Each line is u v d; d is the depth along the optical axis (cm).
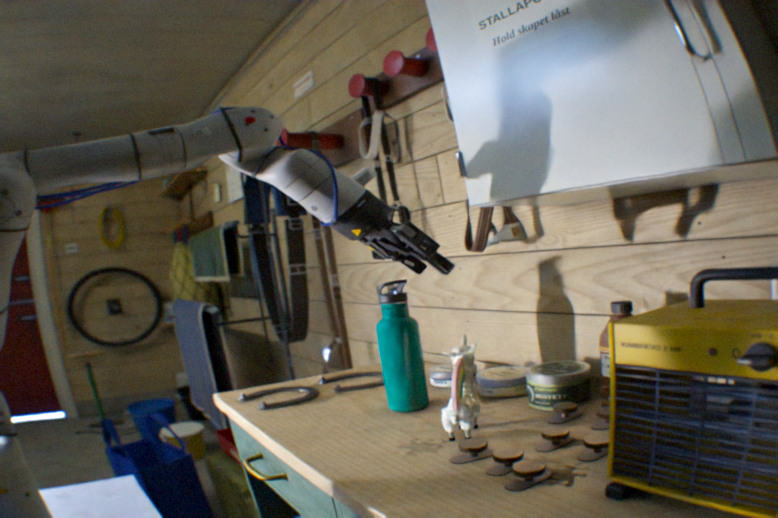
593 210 81.5
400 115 122.8
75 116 240.0
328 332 176.6
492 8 62.6
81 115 240.8
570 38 53.6
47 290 317.3
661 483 40.2
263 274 185.3
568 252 87.7
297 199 63.9
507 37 62.0
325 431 79.4
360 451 69.0
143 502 76.3
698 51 40.3
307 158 61.4
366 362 156.9
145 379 351.5
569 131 57.8
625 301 69.9
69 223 327.3
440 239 118.0
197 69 210.2
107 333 331.0
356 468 62.6
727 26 36.2
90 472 217.9
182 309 231.3
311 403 97.4
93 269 336.2
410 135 120.9
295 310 162.8
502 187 69.4
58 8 123.1
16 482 55.3
